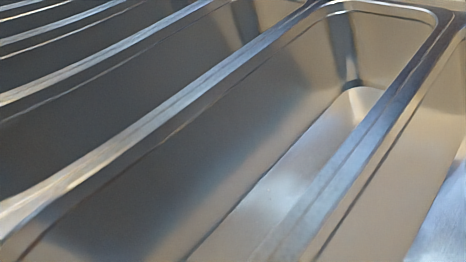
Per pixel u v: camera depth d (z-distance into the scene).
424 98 0.294
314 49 0.417
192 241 0.270
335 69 0.453
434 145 0.319
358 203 0.211
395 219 0.257
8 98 0.283
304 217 0.184
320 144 0.386
